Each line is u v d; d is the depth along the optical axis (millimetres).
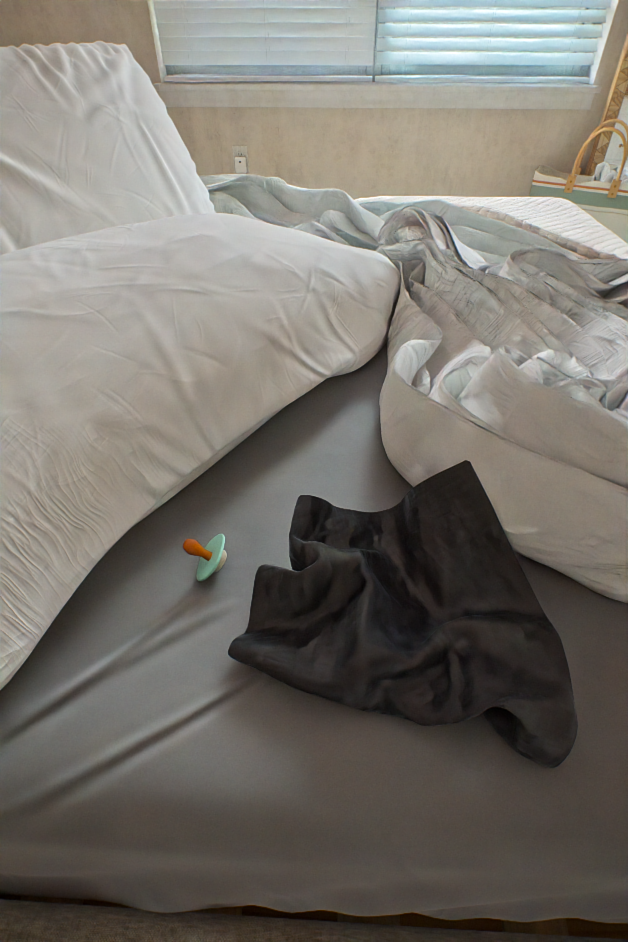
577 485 361
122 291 480
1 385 392
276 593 397
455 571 420
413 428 480
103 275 495
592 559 391
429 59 1990
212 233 601
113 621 412
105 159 774
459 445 428
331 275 645
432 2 1873
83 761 333
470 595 415
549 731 308
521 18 1890
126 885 420
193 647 394
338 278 651
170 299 492
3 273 490
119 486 423
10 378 398
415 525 446
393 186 2277
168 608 421
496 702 311
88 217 747
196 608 421
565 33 1913
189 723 350
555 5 1857
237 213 1134
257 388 541
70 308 453
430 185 2267
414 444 482
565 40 1942
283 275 592
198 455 485
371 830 312
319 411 638
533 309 608
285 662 360
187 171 921
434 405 445
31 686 370
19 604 357
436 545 431
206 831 314
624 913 353
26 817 319
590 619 413
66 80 743
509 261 634
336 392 671
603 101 2024
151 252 539
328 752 336
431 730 347
